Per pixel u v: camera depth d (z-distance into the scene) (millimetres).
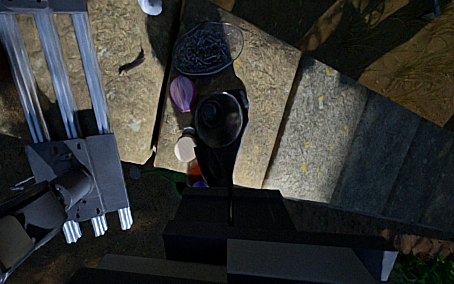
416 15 1267
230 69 366
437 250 1044
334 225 777
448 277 678
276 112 413
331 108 450
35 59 284
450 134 596
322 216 745
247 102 368
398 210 610
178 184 1065
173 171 1017
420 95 1436
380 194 568
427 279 754
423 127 554
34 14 257
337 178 506
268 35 371
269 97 401
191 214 56
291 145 442
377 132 509
